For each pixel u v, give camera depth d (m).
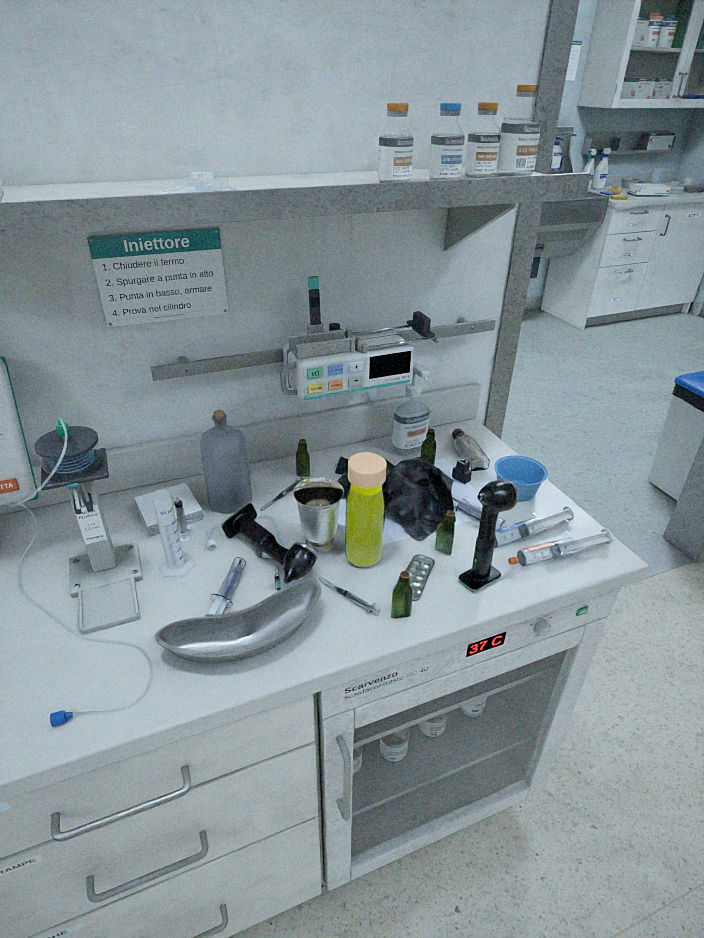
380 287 1.179
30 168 0.861
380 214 1.100
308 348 1.025
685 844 1.484
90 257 0.952
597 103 3.904
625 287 4.372
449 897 1.381
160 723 0.759
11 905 0.857
